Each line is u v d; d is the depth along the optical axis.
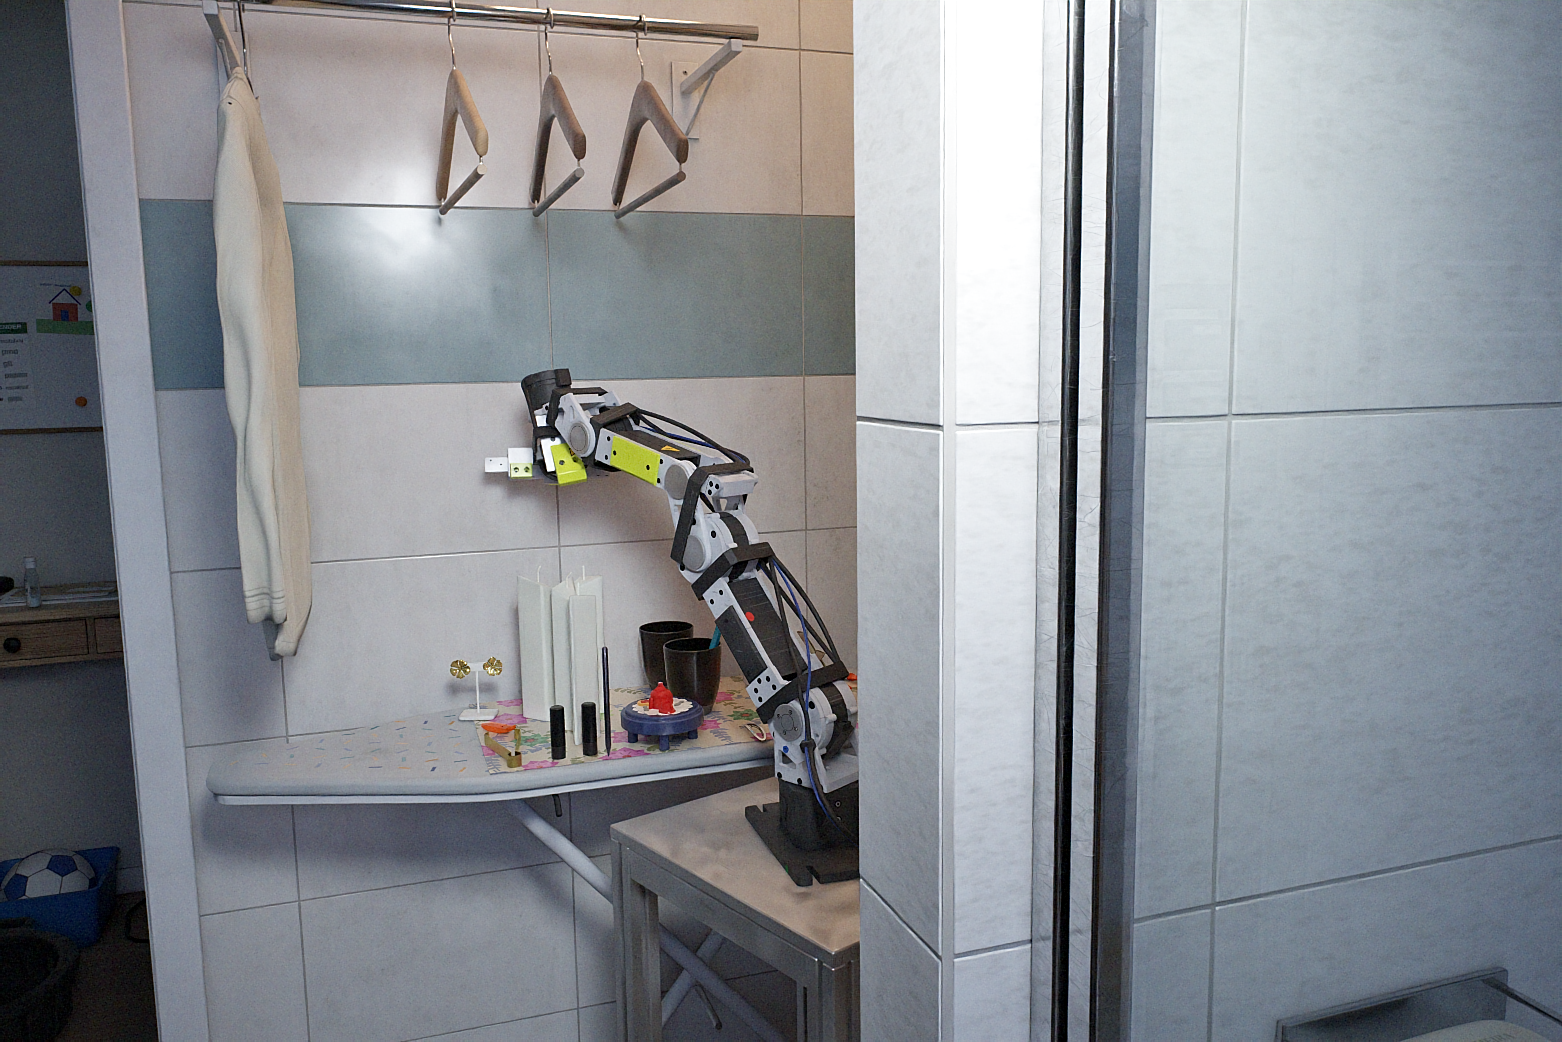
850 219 1.904
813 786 1.223
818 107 1.864
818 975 1.125
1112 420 0.498
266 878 1.731
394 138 1.668
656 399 1.836
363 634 1.735
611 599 1.850
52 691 3.042
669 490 1.401
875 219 0.582
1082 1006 0.540
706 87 1.677
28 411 2.943
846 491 1.958
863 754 0.637
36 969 2.617
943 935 0.560
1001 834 0.564
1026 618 0.554
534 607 1.649
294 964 1.759
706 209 1.826
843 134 1.883
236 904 1.722
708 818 1.425
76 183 2.925
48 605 2.738
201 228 1.603
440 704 1.783
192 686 1.668
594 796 1.879
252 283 1.182
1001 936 0.571
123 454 1.594
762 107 1.835
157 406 1.611
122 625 1.630
